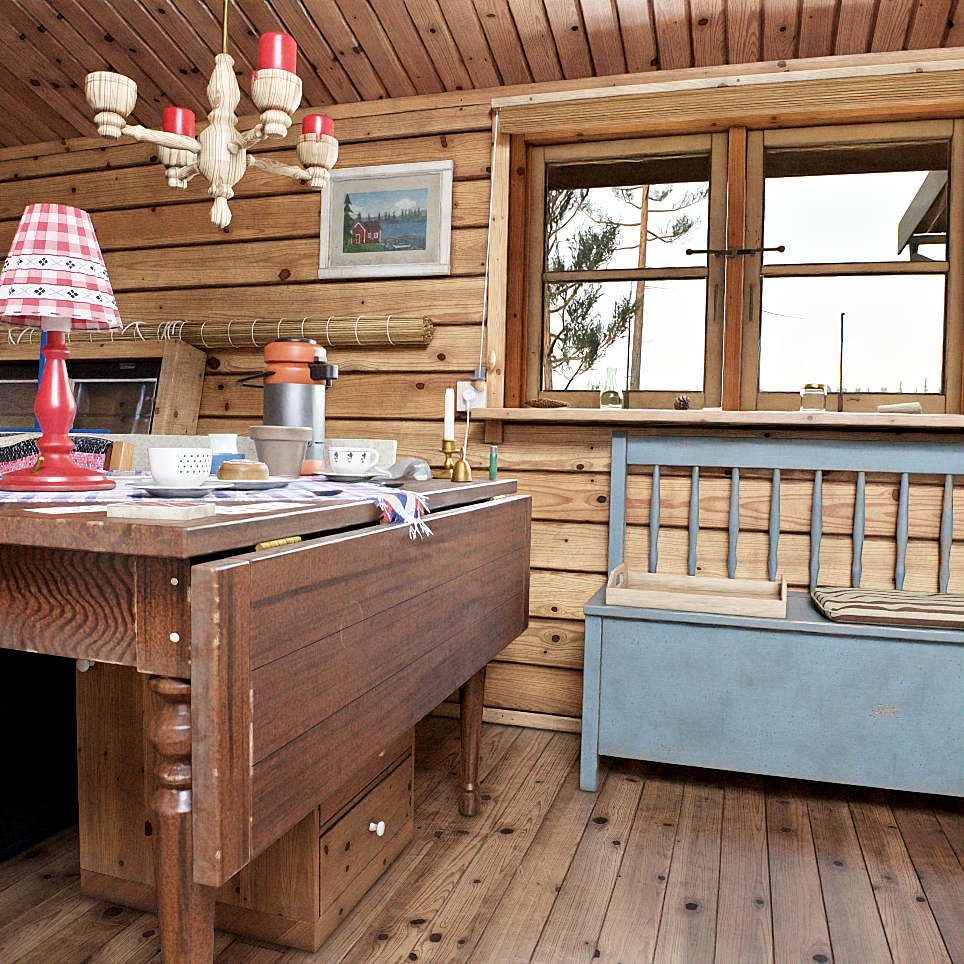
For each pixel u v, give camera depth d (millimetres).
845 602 1794
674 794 1936
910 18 1922
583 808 1853
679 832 1742
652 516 2211
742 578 2195
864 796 1930
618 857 1631
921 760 1735
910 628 1719
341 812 1374
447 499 1407
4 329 2813
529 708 2383
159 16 2168
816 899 1478
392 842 1588
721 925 1394
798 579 2153
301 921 1298
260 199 2575
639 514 2269
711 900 1475
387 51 2225
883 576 2092
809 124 2138
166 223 2681
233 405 2631
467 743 1790
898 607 1743
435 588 1268
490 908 1439
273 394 1732
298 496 1146
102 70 2405
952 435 2032
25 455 2029
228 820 758
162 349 2523
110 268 2753
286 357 1721
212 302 2640
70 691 1693
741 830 1753
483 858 1617
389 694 1112
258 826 808
